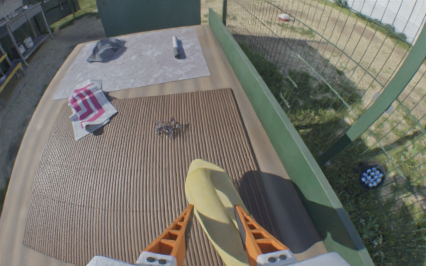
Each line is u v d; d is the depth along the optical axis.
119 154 0.238
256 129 0.319
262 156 0.272
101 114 0.293
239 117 0.335
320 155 0.809
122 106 0.324
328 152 0.746
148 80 0.405
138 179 0.211
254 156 0.272
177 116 0.324
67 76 0.377
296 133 0.228
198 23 1.031
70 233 0.098
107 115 0.293
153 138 0.277
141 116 0.312
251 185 0.226
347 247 0.098
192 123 0.314
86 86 0.349
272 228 0.170
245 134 0.304
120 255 0.106
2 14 1.002
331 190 0.155
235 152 0.272
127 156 0.239
